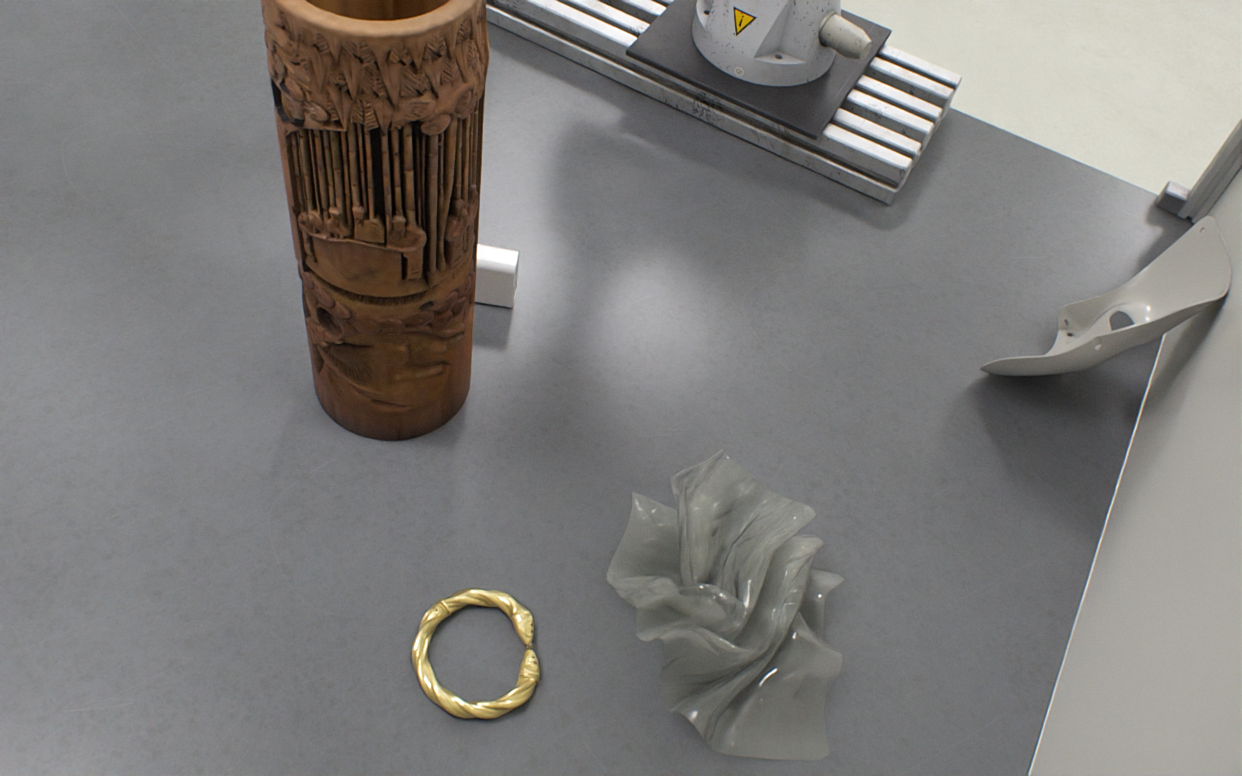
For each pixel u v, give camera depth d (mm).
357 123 538
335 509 709
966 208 965
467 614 677
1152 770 491
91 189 846
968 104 2315
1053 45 2485
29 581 655
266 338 783
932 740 668
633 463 760
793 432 794
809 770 647
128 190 850
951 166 997
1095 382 861
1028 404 839
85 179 851
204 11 990
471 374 788
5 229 812
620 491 745
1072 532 773
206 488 706
